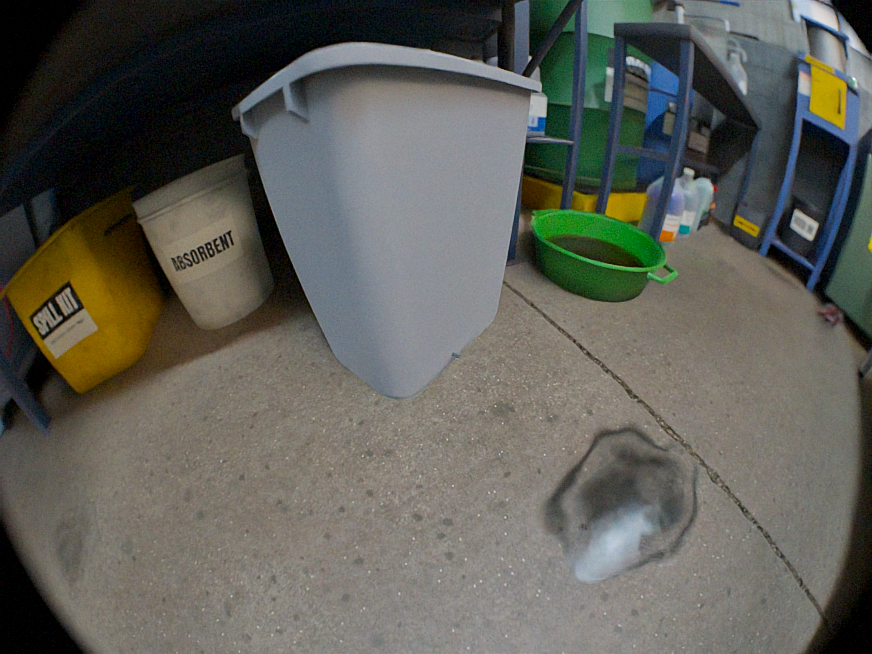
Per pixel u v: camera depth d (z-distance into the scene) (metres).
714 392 0.403
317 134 0.181
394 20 0.420
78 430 0.272
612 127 0.686
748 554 0.177
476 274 0.424
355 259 0.255
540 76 0.808
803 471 0.226
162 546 0.195
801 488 0.205
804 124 0.472
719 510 0.246
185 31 0.153
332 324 0.391
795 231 0.756
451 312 0.409
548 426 0.391
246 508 0.280
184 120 0.580
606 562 0.237
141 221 0.351
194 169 0.709
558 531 0.276
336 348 0.447
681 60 0.390
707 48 0.355
